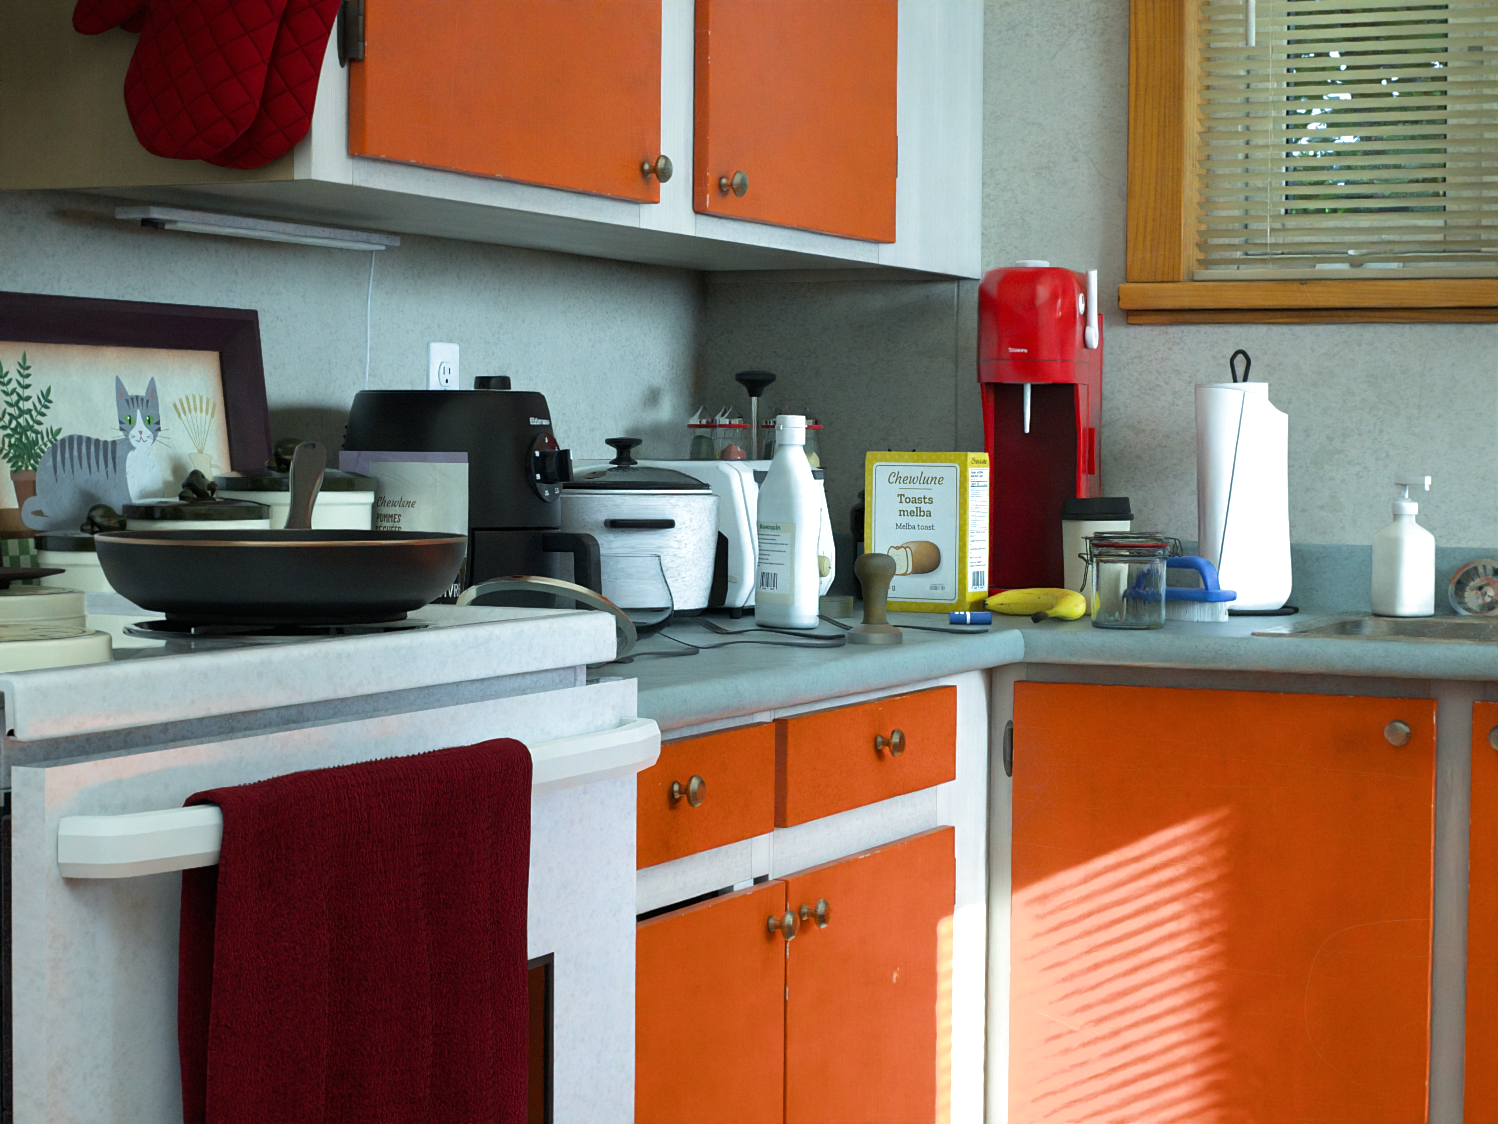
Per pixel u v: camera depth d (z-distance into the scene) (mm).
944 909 3264
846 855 3056
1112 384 3929
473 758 2034
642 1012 2594
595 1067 2334
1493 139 3732
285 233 3012
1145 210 3883
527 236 3462
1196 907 3326
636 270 3967
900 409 4053
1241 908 3305
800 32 3386
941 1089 3270
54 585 2652
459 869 2019
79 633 1900
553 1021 2267
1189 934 3331
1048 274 3727
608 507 3308
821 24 3440
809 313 4104
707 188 3177
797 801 2890
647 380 4004
